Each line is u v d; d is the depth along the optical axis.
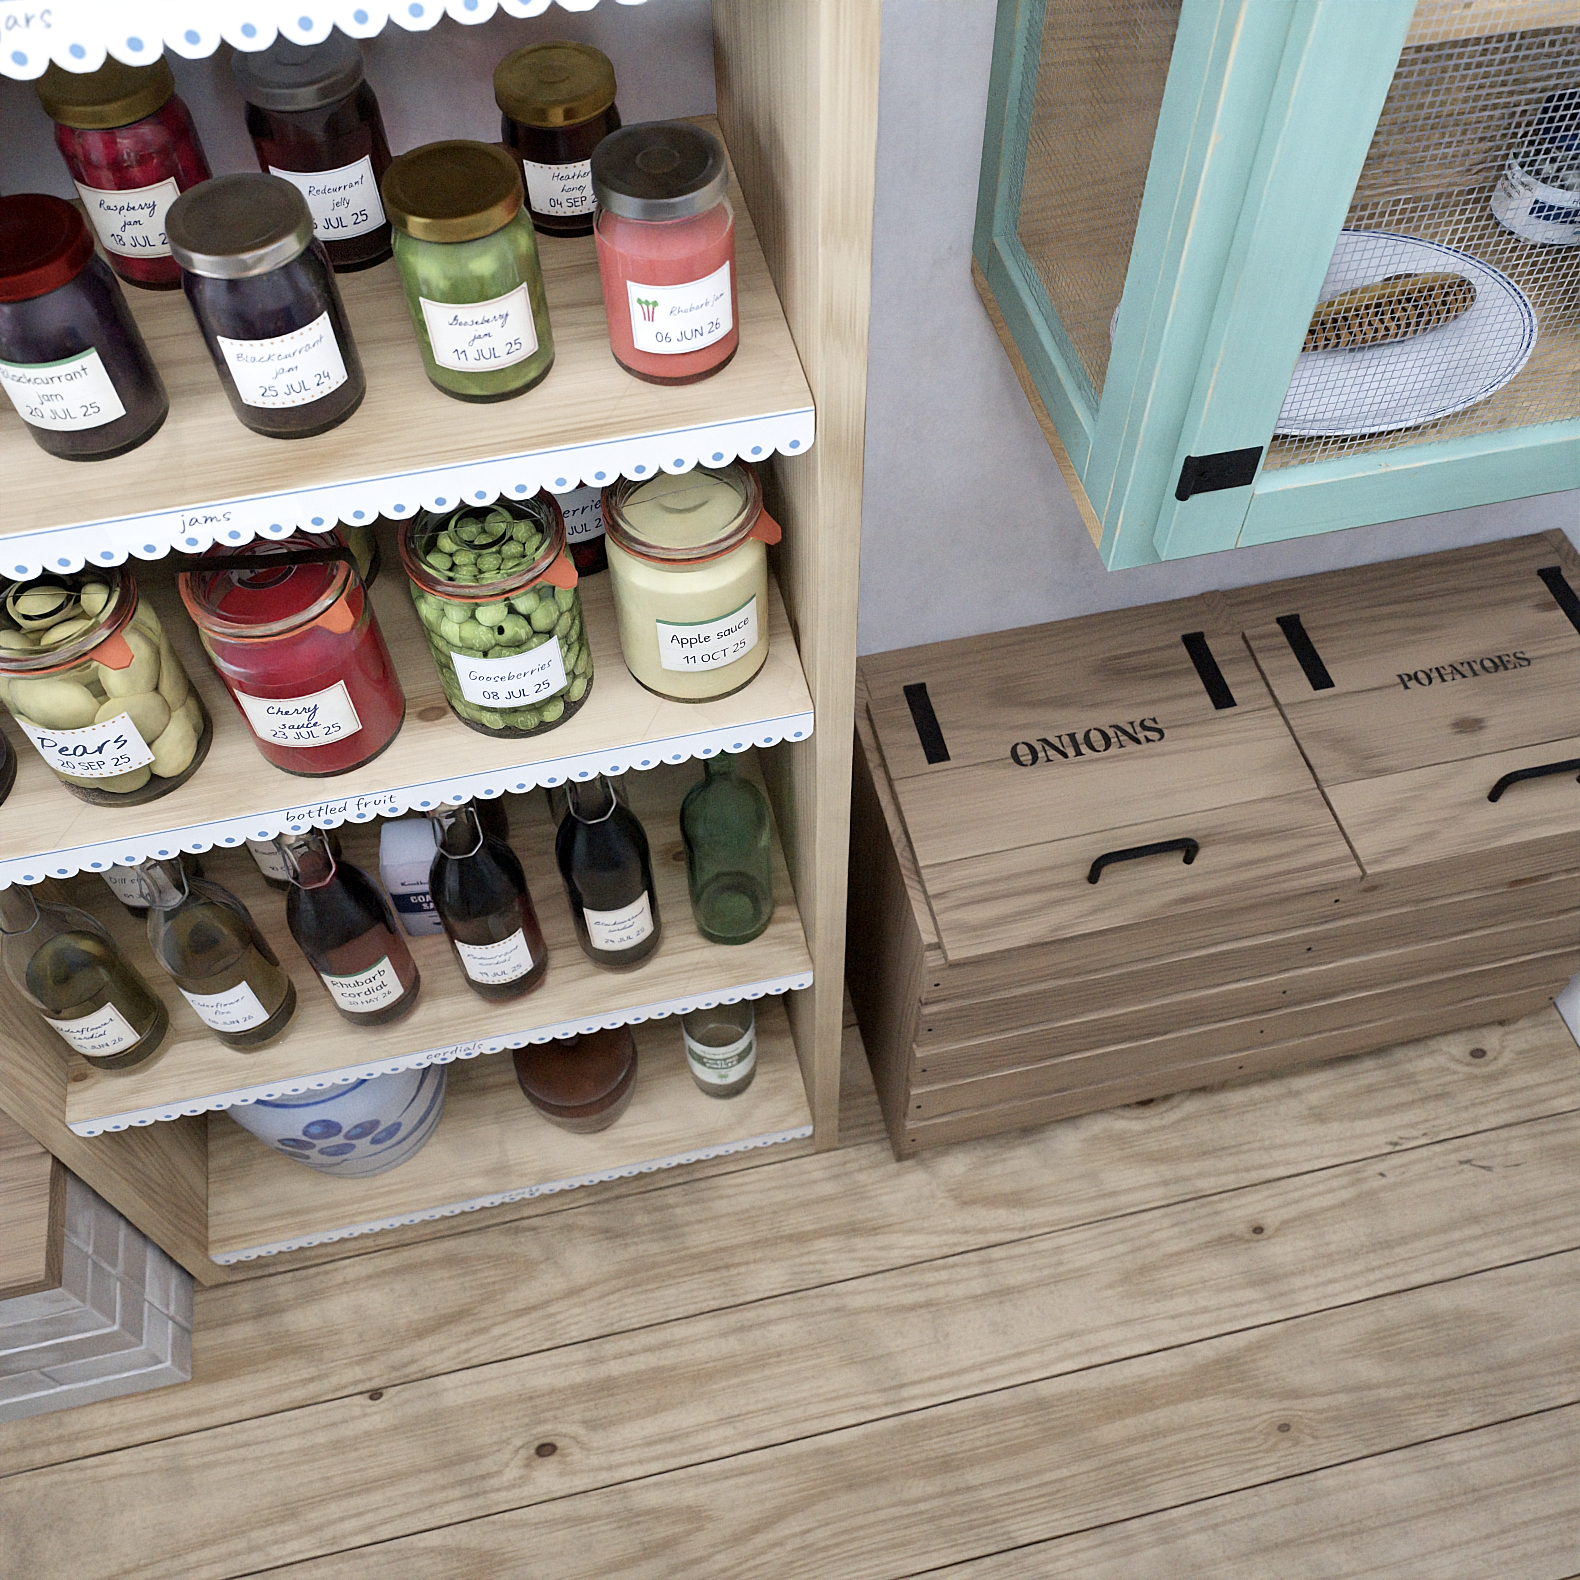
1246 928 1.414
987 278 1.118
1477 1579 1.525
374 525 1.175
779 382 0.851
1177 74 0.750
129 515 0.795
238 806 1.026
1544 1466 1.584
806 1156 1.784
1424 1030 1.763
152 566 1.152
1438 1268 1.701
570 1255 1.713
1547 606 1.521
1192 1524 1.554
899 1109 1.660
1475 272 1.089
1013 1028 1.501
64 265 0.730
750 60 0.844
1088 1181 1.760
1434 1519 1.556
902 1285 1.692
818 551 0.934
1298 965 1.516
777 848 1.478
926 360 1.227
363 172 0.859
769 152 0.839
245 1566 1.535
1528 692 1.459
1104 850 1.359
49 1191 1.346
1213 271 0.796
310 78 0.813
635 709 1.072
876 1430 1.606
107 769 0.984
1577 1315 1.671
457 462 0.817
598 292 0.897
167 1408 1.621
